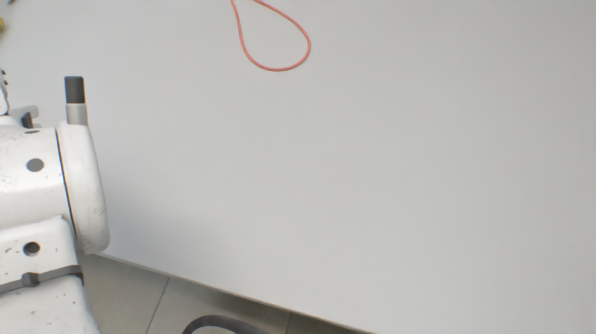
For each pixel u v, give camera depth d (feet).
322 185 1.781
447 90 2.052
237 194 1.753
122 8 2.306
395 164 1.838
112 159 1.826
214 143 1.876
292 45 2.183
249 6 2.328
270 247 1.642
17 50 2.141
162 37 2.198
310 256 1.627
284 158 1.844
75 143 0.704
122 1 2.335
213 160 1.832
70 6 2.311
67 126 0.732
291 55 2.148
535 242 1.669
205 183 1.776
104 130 1.901
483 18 2.317
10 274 0.589
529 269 1.614
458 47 2.200
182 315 3.995
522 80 2.095
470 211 1.733
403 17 2.306
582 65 2.157
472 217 1.719
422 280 1.587
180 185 1.769
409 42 2.211
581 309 1.540
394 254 1.636
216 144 1.874
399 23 2.281
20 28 2.221
